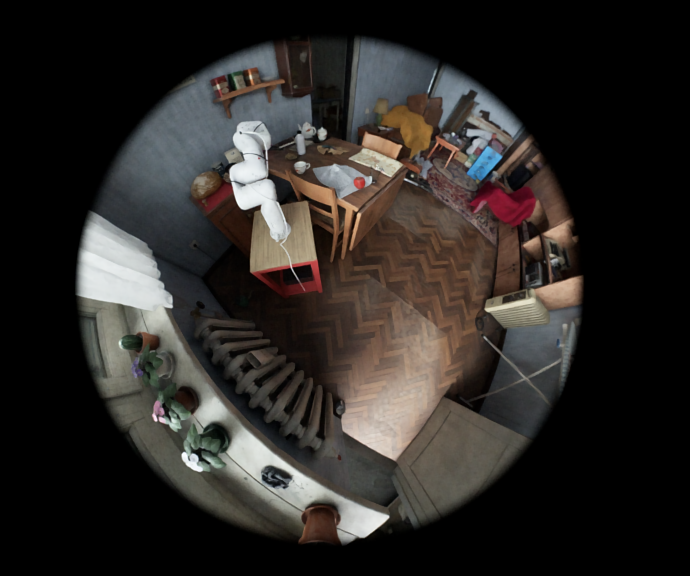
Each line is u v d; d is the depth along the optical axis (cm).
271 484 22.4
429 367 113.1
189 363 34.2
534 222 112.6
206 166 72.3
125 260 26.1
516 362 83.5
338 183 75.5
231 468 24.4
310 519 17.3
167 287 67.6
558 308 61.0
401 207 170.5
